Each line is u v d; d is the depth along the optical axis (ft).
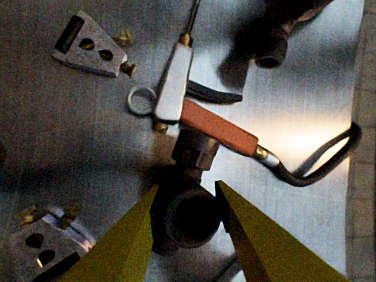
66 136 0.512
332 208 0.761
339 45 0.768
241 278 0.603
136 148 0.561
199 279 0.613
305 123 0.727
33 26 0.495
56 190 0.506
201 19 0.615
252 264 0.192
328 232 0.755
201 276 0.615
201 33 0.615
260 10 0.673
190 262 0.605
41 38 0.499
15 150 0.484
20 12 0.489
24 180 0.489
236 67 0.649
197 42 0.611
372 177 4.822
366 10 4.723
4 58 0.480
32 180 0.493
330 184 0.759
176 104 0.520
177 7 0.594
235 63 0.648
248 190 0.661
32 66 0.493
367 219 4.767
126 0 0.554
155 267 0.576
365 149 4.770
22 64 0.488
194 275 0.609
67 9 0.515
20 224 0.459
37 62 0.496
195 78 0.609
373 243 4.799
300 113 0.721
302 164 0.724
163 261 0.582
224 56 0.637
